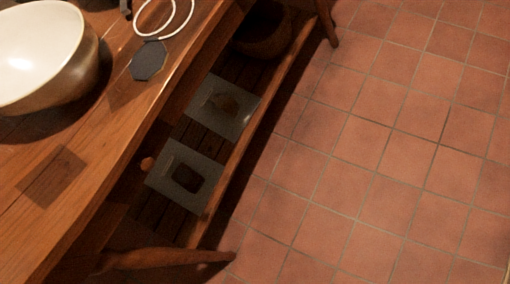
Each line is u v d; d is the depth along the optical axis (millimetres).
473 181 1300
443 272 1144
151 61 636
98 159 544
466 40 1599
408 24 1641
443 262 1161
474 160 1338
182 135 1150
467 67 1532
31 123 578
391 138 1382
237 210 1235
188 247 967
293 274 1132
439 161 1338
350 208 1252
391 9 1685
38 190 516
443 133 1391
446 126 1405
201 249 997
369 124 1409
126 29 689
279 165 1325
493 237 1199
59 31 610
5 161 541
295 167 1323
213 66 1287
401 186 1293
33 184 521
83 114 587
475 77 1509
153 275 1103
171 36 676
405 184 1296
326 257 1166
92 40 563
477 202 1262
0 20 558
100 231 560
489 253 1172
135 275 1100
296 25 1373
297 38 1343
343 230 1213
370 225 1224
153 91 613
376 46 1584
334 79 1506
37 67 602
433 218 1236
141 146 614
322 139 1378
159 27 689
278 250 1171
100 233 561
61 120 581
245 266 1137
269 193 1272
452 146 1366
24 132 568
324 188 1286
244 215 1228
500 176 1307
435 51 1571
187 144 1133
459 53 1566
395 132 1393
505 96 1466
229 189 1273
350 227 1219
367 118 1421
